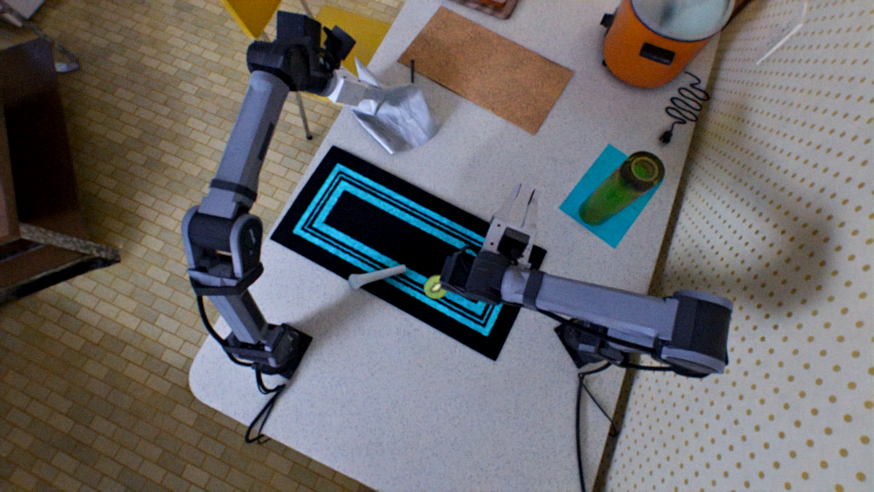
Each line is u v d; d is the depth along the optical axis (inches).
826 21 26.74
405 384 31.27
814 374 17.30
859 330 16.19
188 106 72.49
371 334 32.37
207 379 31.28
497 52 40.44
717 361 15.49
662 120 38.42
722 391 22.18
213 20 78.24
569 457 29.84
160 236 65.25
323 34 55.66
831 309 17.77
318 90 26.10
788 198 23.34
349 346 32.08
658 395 27.96
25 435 56.51
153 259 64.11
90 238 65.07
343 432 30.24
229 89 73.61
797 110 25.87
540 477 29.44
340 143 37.46
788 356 18.95
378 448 29.93
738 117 33.05
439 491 29.13
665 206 35.81
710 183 33.09
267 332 25.79
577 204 35.80
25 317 61.31
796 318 19.39
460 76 39.56
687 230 33.64
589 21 41.87
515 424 30.48
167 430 56.82
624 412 31.50
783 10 33.04
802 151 23.82
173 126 71.26
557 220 35.35
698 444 22.30
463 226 34.97
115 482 54.88
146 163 69.09
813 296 18.96
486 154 37.22
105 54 75.71
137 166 68.91
